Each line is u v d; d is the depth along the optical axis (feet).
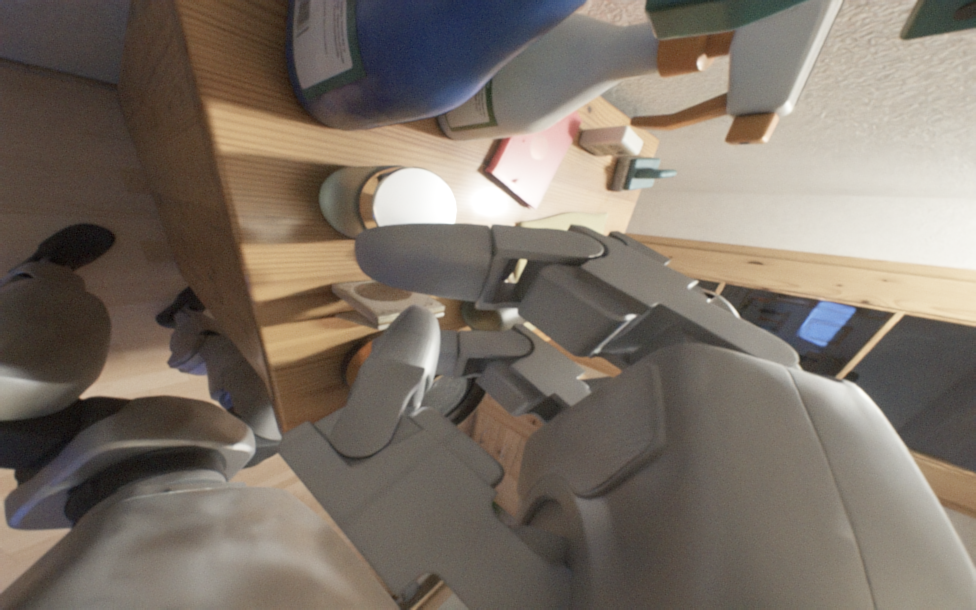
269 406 1.308
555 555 0.170
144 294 2.503
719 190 3.979
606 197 1.689
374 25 0.404
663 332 0.222
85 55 1.491
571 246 0.244
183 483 0.806
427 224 0.244
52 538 2.837
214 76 0.541
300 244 0.758
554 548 0.172
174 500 0.668
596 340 0.224
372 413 0.203
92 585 0.466
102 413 0.873
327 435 0.199
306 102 0.606
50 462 0.771
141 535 0.562
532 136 1.069
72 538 0.552
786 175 2.707
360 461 0.190
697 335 0.195
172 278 2.575
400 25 0.386
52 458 0.801
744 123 0.489
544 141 1.120
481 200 1.089
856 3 0.735
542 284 0.234
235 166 0.613
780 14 0.417
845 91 1.154
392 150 0.804
